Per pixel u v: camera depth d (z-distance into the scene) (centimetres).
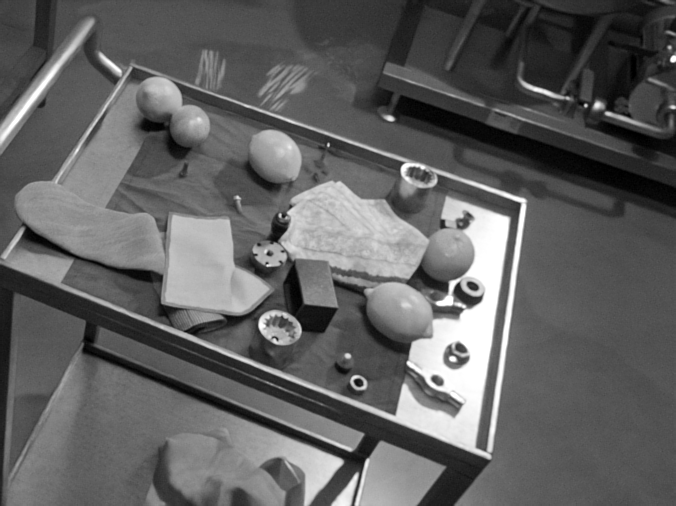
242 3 294.9
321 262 109.3
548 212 245.9
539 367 210.8
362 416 100.7
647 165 242.2
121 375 178.6
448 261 111.4
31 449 166.0
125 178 121.9
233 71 270.8
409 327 104.9
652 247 241.5
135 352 200.7
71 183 120.3
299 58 278.8
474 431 102.0
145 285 110.3
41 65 239.4
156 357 200.5
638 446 199.5
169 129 129.4
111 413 172.8
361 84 273.8
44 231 111.5
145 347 201.9
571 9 223.3
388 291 106.6
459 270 111.9
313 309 105.3
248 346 106.1
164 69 267.7
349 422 102.2
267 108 261.3
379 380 105.0
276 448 171.8
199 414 174.8
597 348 216.5
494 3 312.3
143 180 122.1
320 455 171.9
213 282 108.3
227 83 266.7
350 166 128.6
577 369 211.7
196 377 198.2
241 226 118.5
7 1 280.9
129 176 122.3
